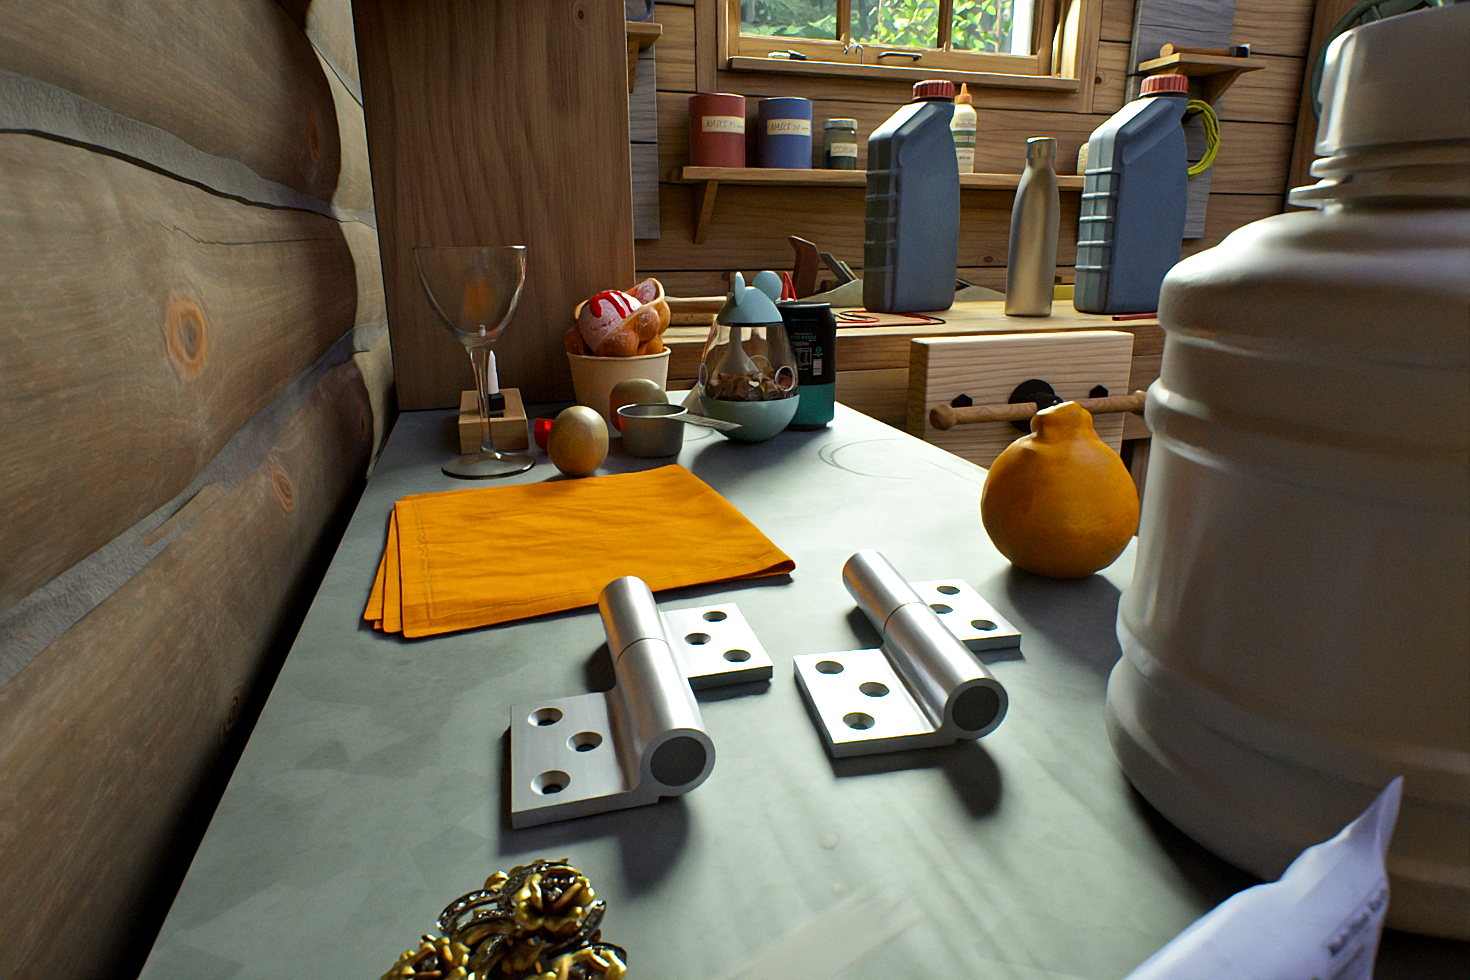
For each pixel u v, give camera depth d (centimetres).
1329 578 17.7
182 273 30.4
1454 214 16.6
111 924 21.7
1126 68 175.0
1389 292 15.9
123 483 25.4
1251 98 186.5
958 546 42.6
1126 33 173.0
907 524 45.9
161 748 25.1
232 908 19.6
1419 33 17.0
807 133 146.7
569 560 39.6
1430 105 17.1
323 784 24.1
